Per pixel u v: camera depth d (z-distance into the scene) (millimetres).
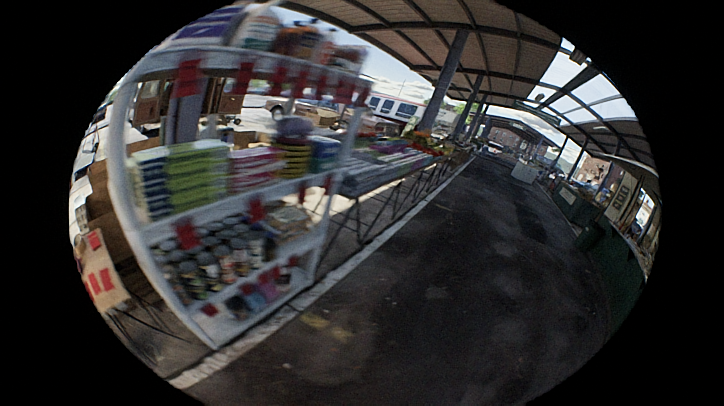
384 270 1795
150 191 358
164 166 361
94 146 2135
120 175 265
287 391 717
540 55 3839
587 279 2246
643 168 1048
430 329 1313
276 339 1025
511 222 3453
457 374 965
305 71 486
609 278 1992
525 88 8608
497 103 15636
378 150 2074
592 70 2561
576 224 4731
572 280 2164
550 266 2392
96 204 637
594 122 6745
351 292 1506
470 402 717
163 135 1216
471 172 6357
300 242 1123
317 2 2717
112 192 410
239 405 503
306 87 531
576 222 4529
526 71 5962
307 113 4361
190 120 1048
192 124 1079
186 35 186
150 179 346
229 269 719
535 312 1569
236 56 314
